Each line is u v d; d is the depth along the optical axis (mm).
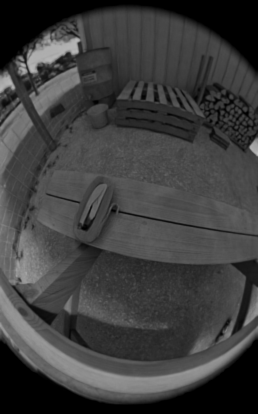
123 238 395
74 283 310
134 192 454
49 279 196
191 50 494
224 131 1195
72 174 500
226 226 384
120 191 458
